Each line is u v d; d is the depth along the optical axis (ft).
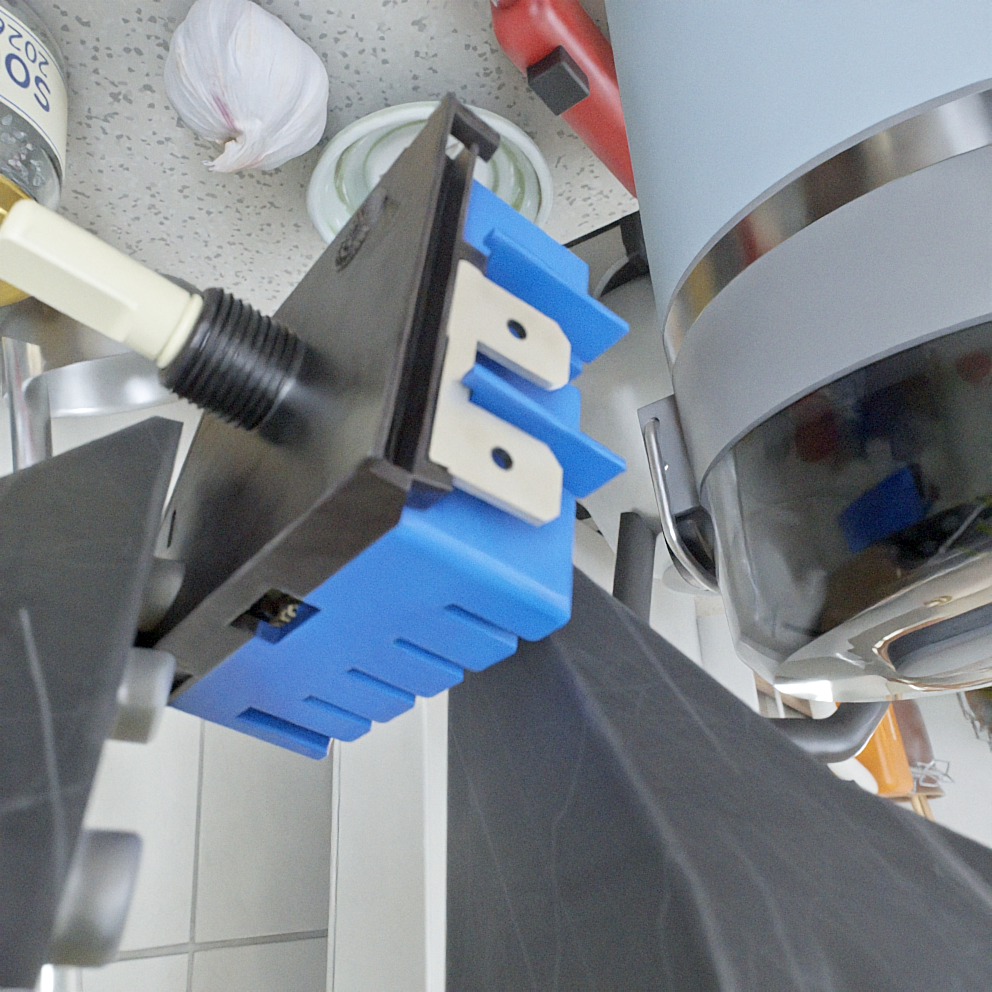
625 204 1.401
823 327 0.387
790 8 0.430
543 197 1.259
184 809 1.393
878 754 3.945
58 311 1.097
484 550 0.203
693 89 0.468
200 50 1.008
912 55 0.393
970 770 4.949
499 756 0.239
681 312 0.469
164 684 0.204
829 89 0.407
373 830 1.353
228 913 1.416
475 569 0.202
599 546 2.499
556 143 1.282
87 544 0.195
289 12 1.080
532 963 0.199
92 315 0.241
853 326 0.378
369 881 1.333
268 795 1.539
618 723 0.197
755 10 0.443
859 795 0.204
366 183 1.276
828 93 0.407
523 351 0.225
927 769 4.741
